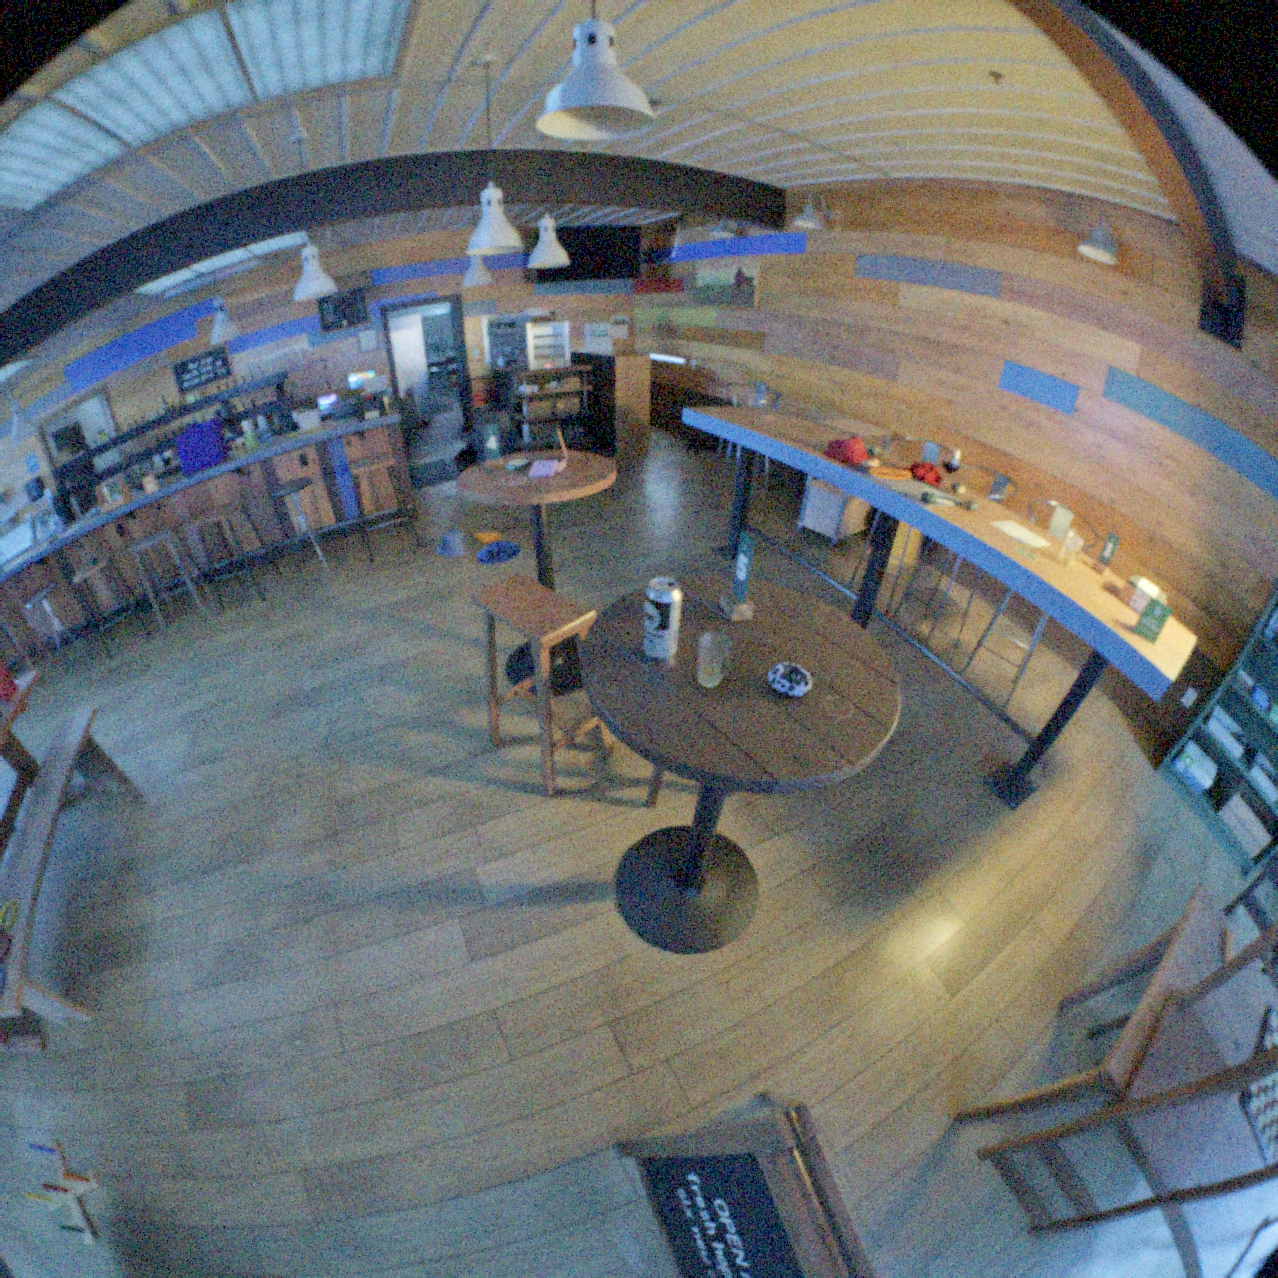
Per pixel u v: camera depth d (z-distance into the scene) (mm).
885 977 1413
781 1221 453
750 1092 1196
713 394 5331
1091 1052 1027
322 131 1291
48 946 1290
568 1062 1289
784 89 1148
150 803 1945
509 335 5763
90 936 1386
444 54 840
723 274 4182
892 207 2228
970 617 3019
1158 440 1497
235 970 1416
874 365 3249
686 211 2940
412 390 6926
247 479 3330
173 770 2109
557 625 1581
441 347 11110
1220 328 702
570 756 2179
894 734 2226
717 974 1481
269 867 1746
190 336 3854
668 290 5161
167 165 882
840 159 1969
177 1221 683
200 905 1588
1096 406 1792
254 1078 1146
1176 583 1711
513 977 1488
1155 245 772
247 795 2010
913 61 560
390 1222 884
